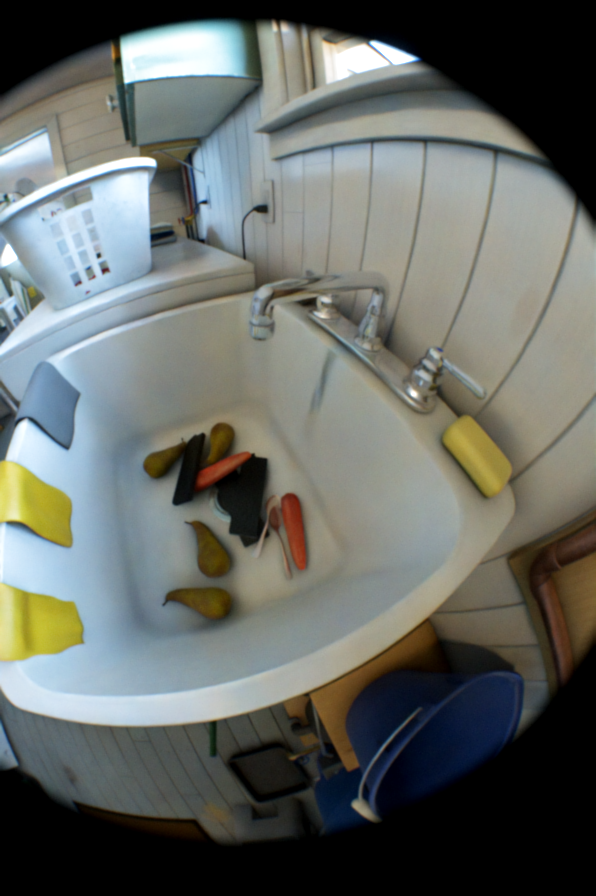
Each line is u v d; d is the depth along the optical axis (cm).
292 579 39.2
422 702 10.9
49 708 6.4
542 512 11.1
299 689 9.3
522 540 13.5
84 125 40.0
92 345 39.8
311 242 36.8
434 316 21.3
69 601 21.5
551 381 9.2
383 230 21.6
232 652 16.7
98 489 42.9
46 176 133.4
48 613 16.9
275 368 50.9
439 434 20.4
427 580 12.7
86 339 40.4
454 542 14.1
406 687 17.0
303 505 48.3
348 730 17.5
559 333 6.9
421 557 17.6
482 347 16.4
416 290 22.1
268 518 46.0
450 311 18.8
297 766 28.7
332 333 31.9
